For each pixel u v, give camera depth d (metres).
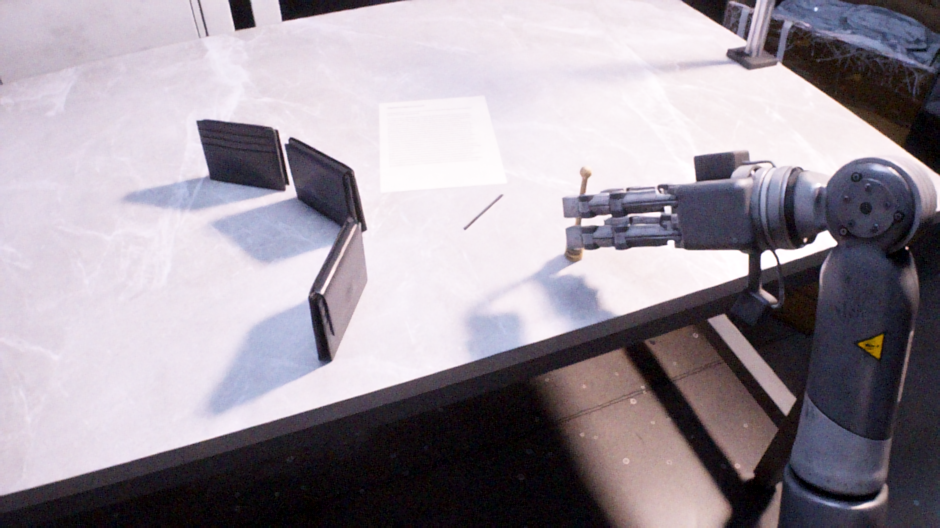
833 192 0.416
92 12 1.062
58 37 1.064
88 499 0.531
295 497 1.264
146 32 1.123
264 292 0.640
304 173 0.694
